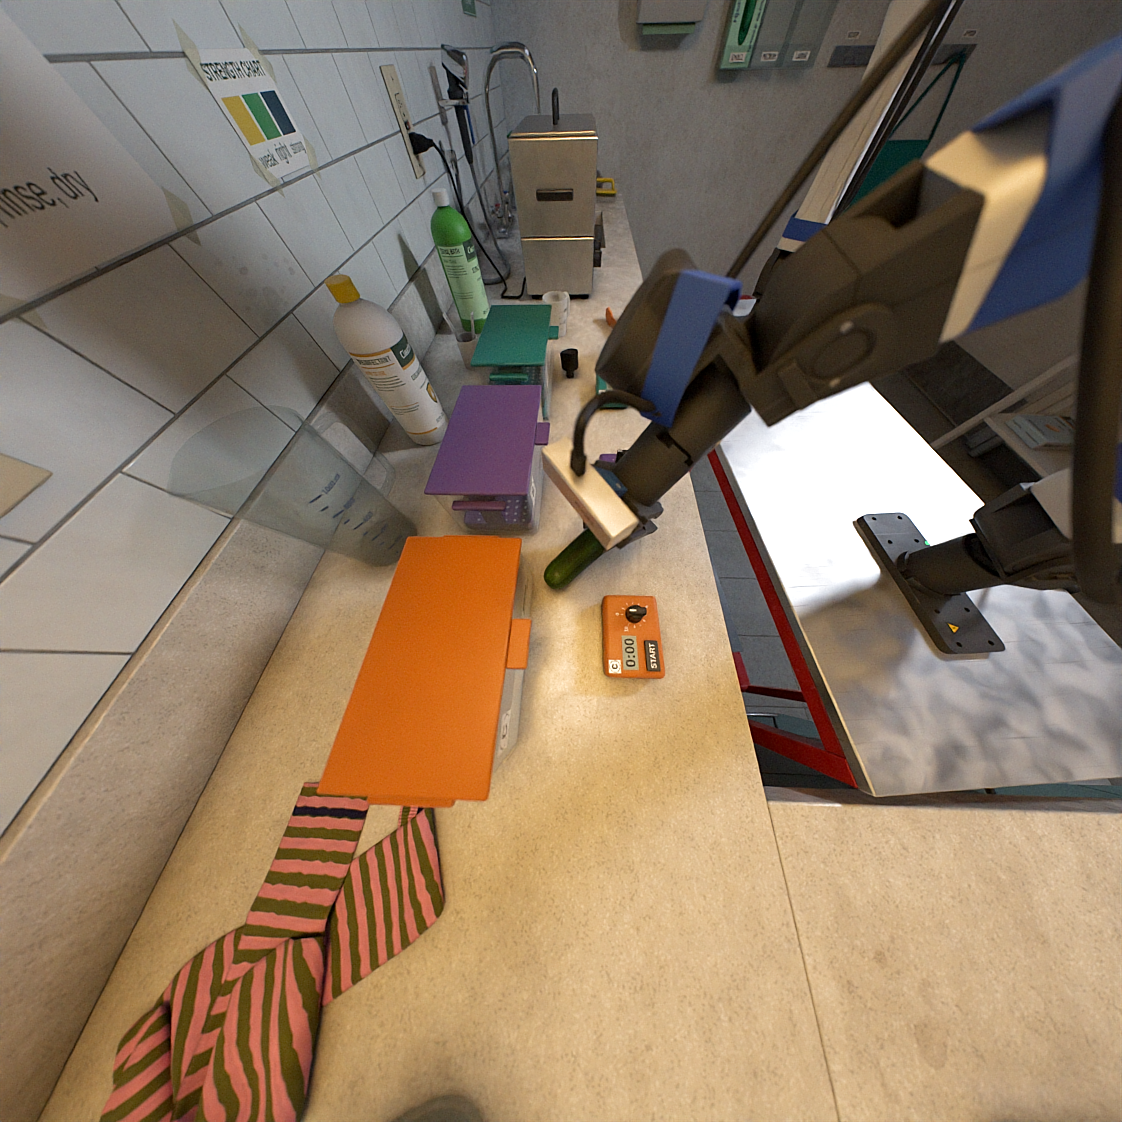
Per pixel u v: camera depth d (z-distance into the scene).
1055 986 0.193
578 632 0.317
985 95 1.127
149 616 0.227
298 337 0.343
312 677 0.300
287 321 0.329
